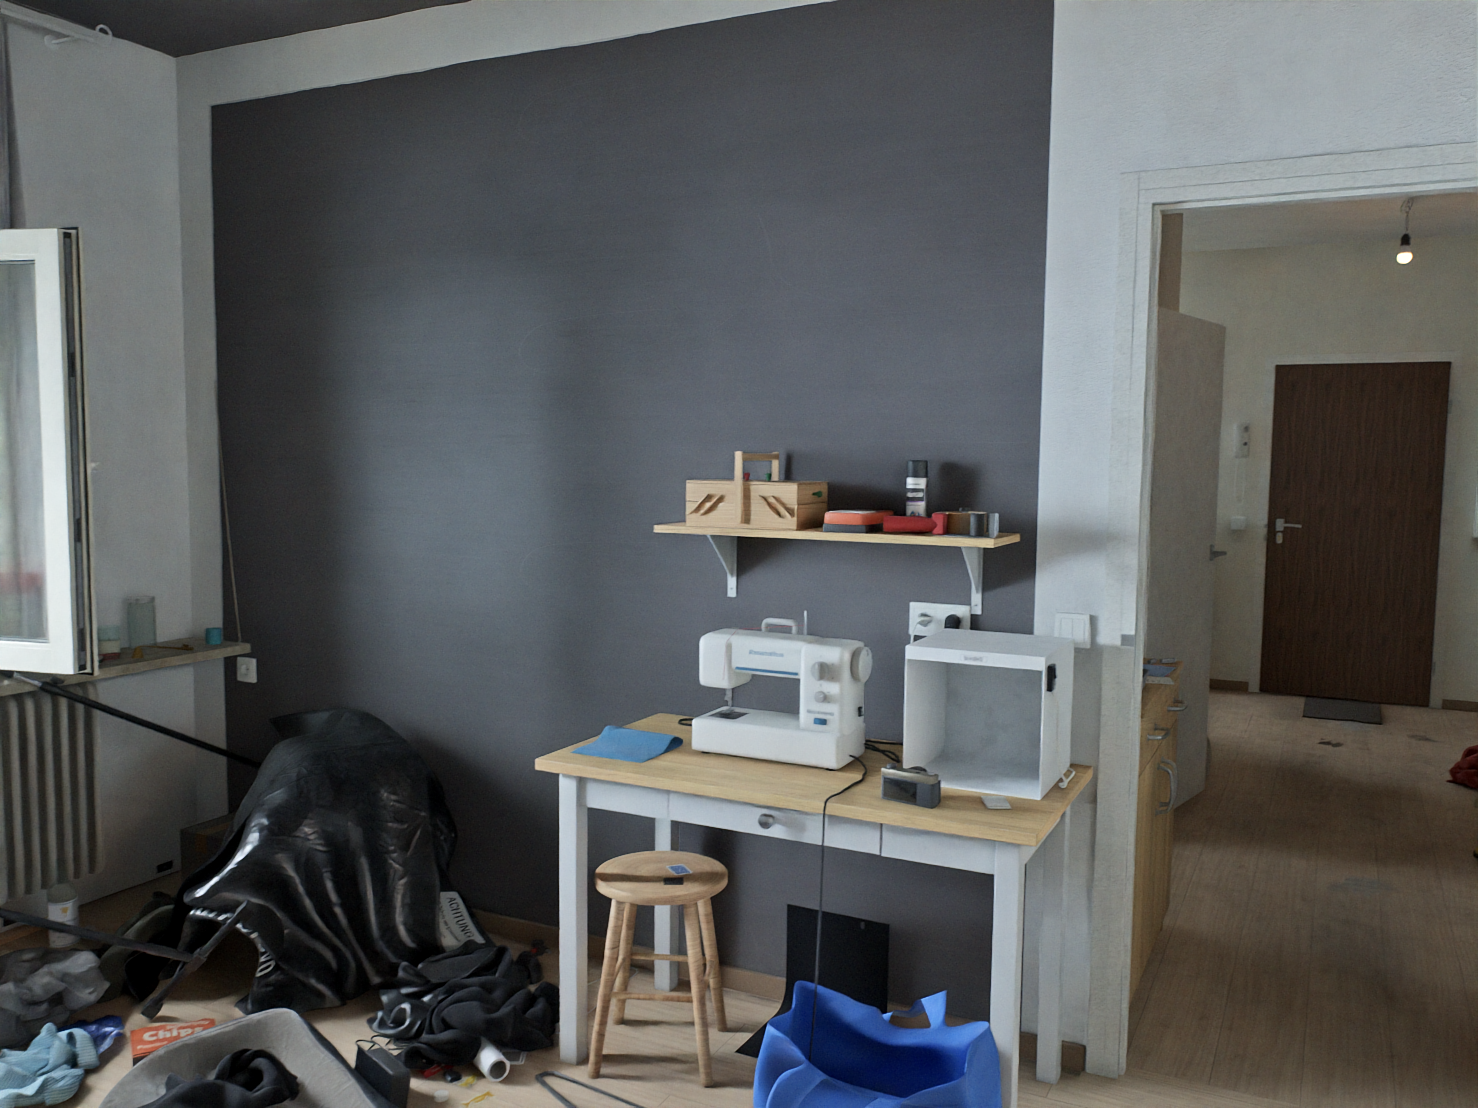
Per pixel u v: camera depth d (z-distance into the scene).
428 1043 2.791
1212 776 5.528
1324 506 7.266
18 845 3.454
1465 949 3.605
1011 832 2.308
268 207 3.846
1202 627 5.120
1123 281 2.692
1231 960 3.507
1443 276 6.932
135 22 3.661
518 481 3.488
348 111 3.670
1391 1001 3.253
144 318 3.929
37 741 3.546
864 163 2.954
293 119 3.772
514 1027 2.899
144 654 3.789
